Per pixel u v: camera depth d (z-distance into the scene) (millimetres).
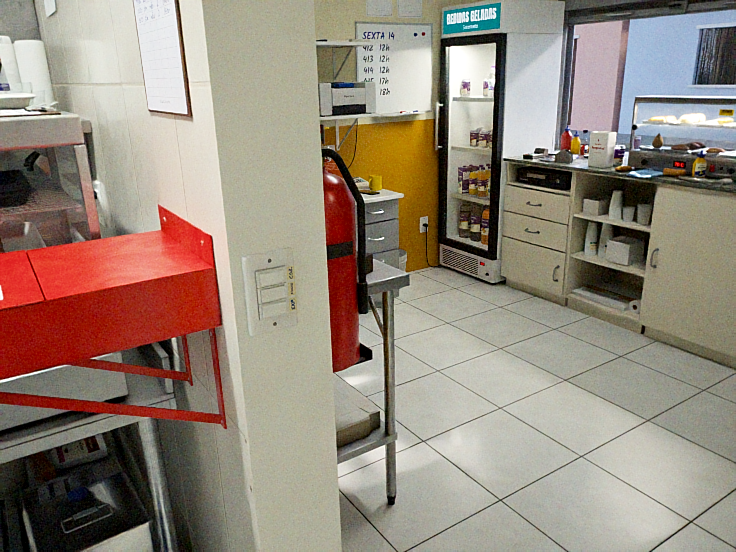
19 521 1684
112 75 1180
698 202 2982
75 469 2063
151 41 893
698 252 3032
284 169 815
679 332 3206
